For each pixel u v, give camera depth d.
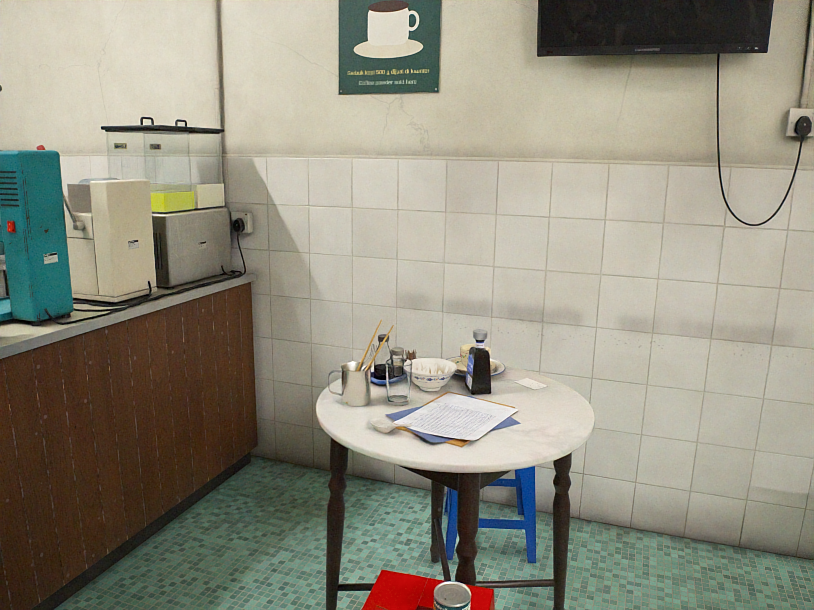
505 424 1.634
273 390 2.975
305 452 2.983
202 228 2.584
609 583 2.182
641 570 2.253
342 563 2.279
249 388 2.908
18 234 1.851
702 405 2.332
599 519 2.557
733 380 2.275
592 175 2.301
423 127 2.483
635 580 2.198
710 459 2.359
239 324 2.788
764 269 2.168
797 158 2.026
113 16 2.868
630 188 2.265
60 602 2.013
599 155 2.284
